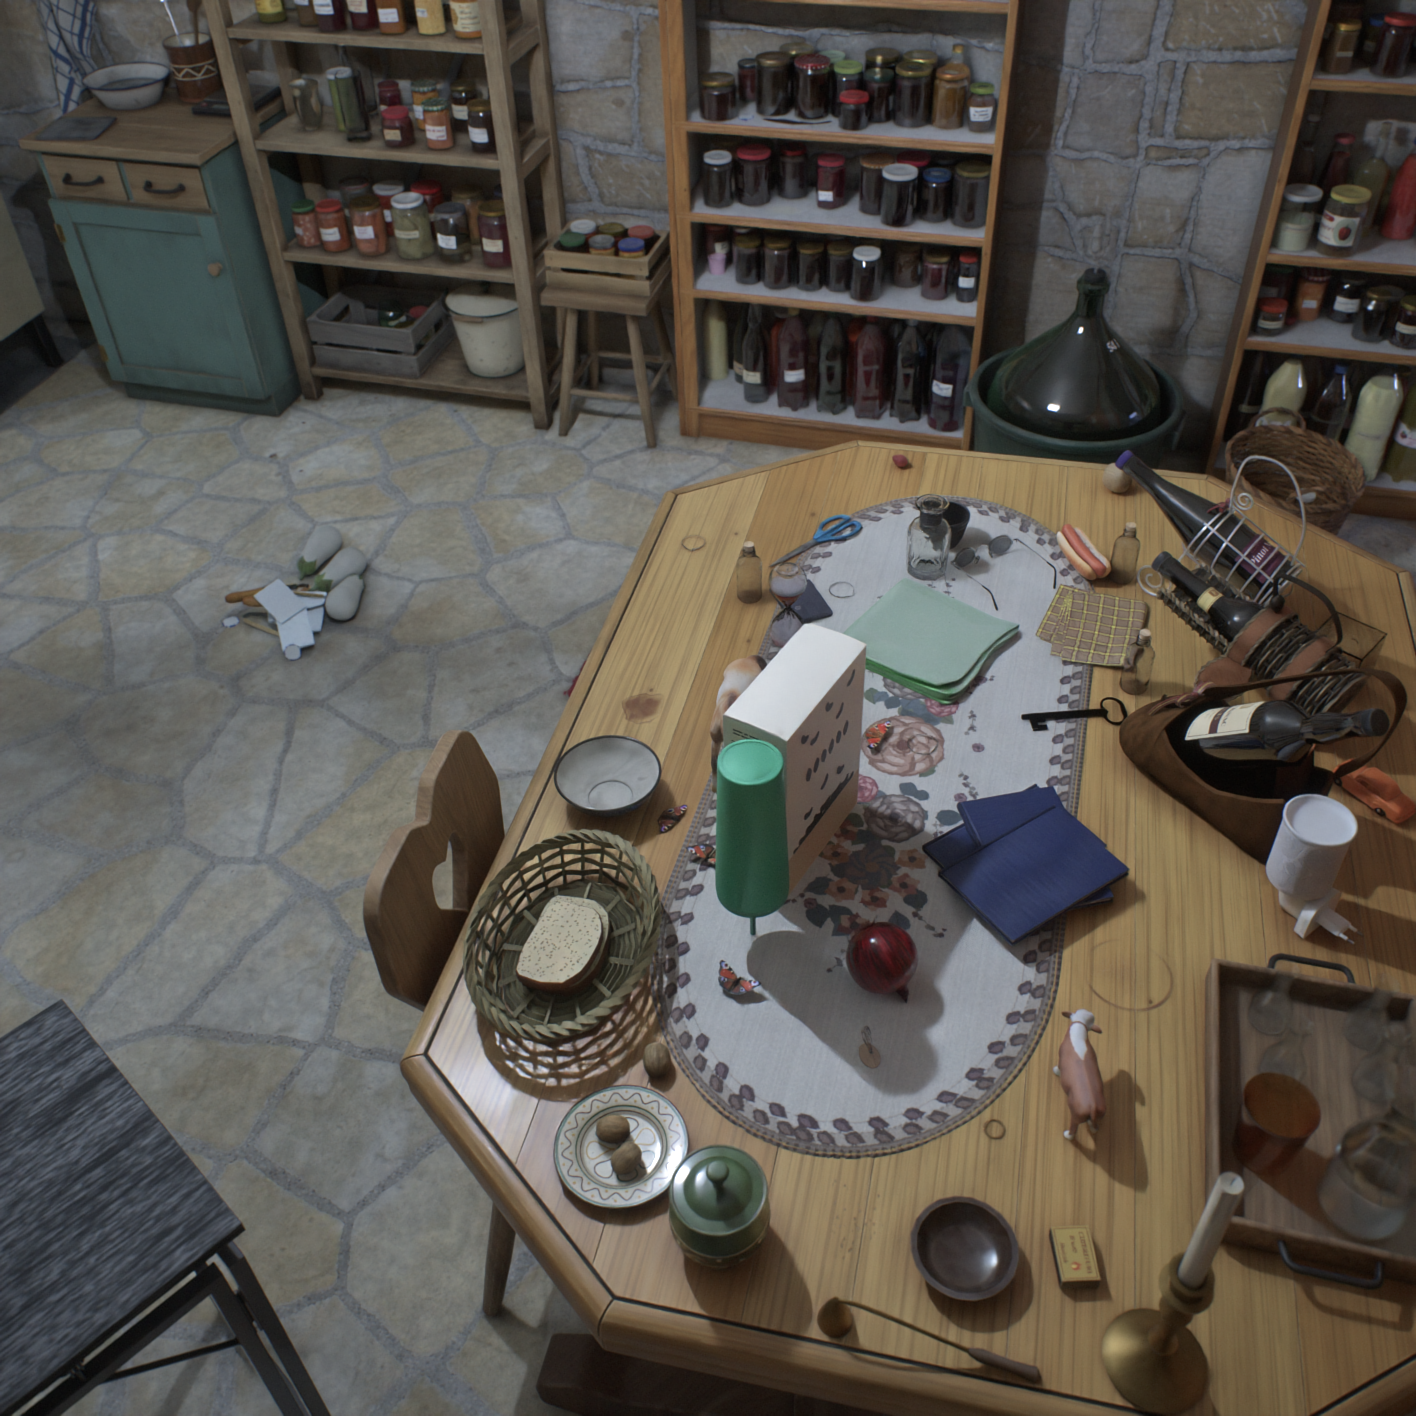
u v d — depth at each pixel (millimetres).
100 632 3303
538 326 3775
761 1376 1285
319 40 3383
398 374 4004
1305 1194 1356
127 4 3791
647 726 1901
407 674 3161
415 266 3732
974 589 2118
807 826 1638
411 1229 2150
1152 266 3513
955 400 3663
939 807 1771
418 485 3764
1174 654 1994
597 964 1565
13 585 3453
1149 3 3126
